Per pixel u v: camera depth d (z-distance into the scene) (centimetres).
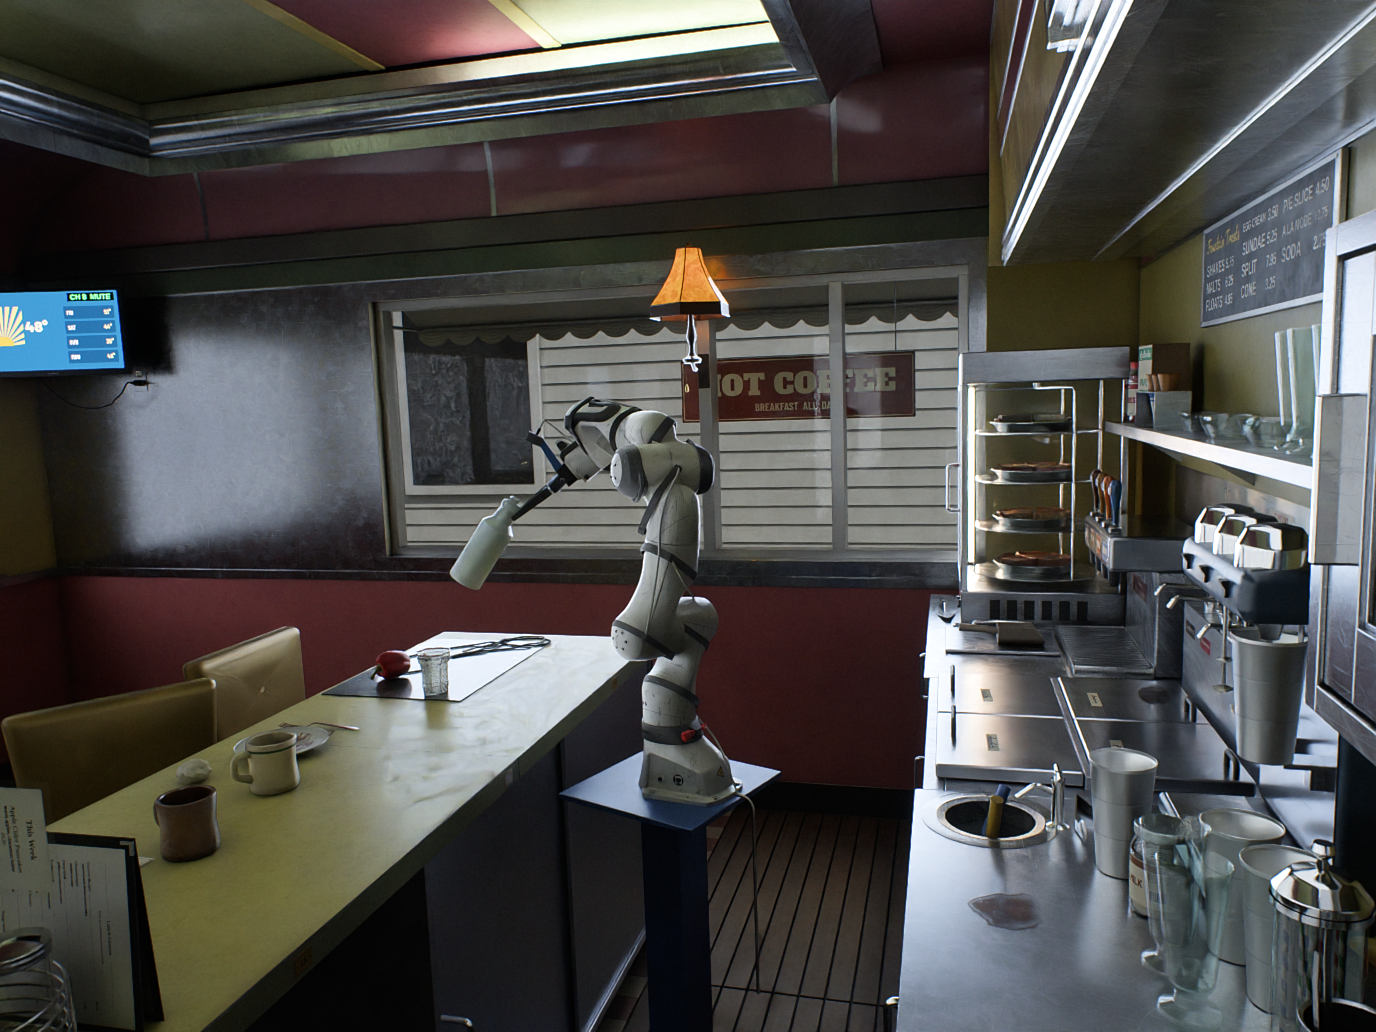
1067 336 343.7
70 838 112.6
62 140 354.5
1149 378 246.7
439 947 174.3
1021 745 196.6
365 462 419.6
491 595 412.8
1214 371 242.6
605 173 374.6
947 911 141.1
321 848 159.2
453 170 388.8
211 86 383.4
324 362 418.3
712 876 340.4
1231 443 180.9
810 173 356.2
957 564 363.2
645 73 327.3
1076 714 213.7
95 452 454.2
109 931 112.3
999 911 140.5
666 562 196.5
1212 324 239.1
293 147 376.2
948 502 304.9
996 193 315.7
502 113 349.7
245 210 415.4
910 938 134.5
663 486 196.2
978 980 124.5
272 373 425.3
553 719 219.4
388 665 251.8
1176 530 250.5
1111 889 145.6
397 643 427.2
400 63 367.9
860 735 380.8
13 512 446.2
